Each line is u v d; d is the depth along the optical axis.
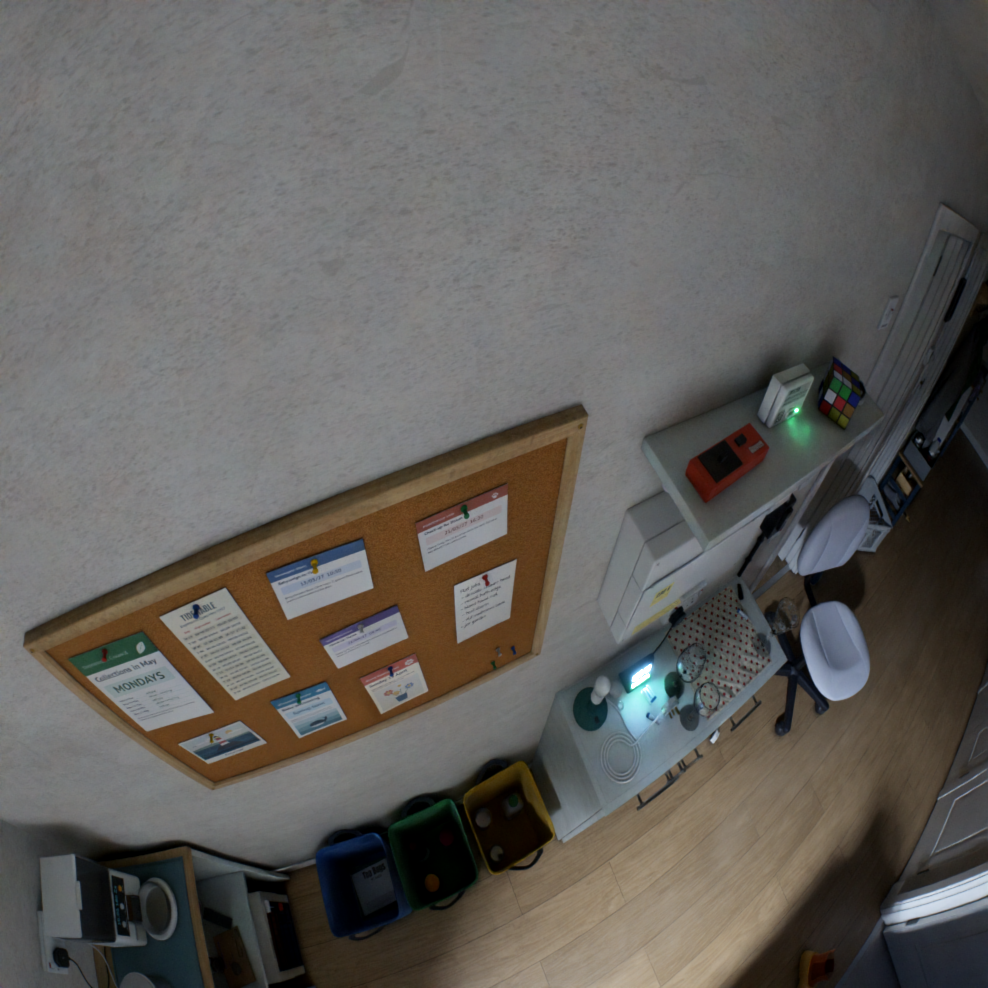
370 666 0.689
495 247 0.370
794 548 2.454
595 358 0.509
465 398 0.462
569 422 0.530
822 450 0.666
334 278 0.323
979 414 3.305
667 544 0.731
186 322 0.278
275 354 0.335
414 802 1.413
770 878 1.554
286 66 0.211
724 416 0.692
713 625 1.410
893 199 0.570
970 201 0.763
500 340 0.436
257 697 0.605
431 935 1.494
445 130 0.288
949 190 0.653
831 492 2.095
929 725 1.825
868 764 1.780
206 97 0.196
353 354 0.372
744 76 0.335
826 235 0.551
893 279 0.770
